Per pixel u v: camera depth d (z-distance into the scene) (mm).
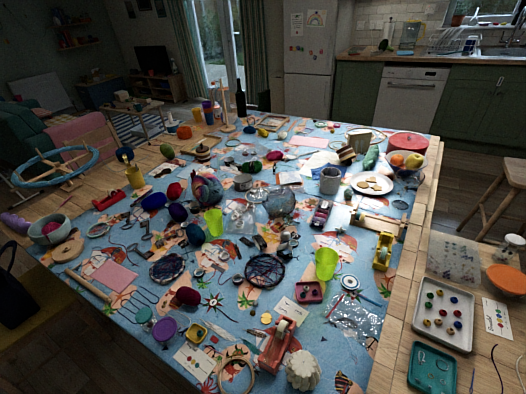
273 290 900
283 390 675
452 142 2896
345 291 875
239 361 737
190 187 1431
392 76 2771
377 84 2902
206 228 1169
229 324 821
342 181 1341
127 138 3930
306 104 3365
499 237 1929
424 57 2539
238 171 1517
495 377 659
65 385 1413
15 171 1294
